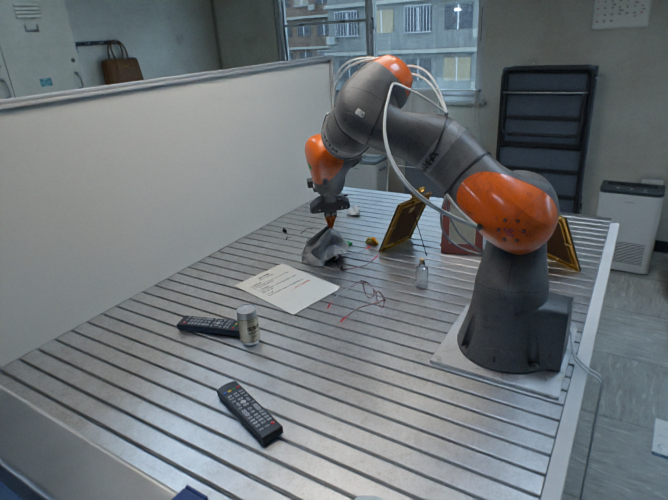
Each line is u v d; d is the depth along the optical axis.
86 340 1.411
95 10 3.613
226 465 0.984
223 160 1.902
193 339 1.383
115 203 1.531
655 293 2.819
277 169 2.196
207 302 1.572
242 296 1.595
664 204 3.186
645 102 3.045
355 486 0.907
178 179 1.728
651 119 3.060
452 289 1.556
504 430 1.009
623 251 3.027
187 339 1.385
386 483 0.911
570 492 1.675
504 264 1.156
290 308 1.502
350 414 1.077
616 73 3.071
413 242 1.912
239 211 2.024
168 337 1.405
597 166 3.313
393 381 1.169
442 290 1.554
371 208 2.308
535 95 3.158
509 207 1.007
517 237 1.013
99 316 1.532
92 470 0.356
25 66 2.864
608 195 2.960
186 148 1.738
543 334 1.141
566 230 1.538
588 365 1.185
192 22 4.358
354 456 0.970
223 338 1.379
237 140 1.951
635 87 3.045
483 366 1.182
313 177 1.537
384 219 2.159
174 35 4.221
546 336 1.140
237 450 1.002
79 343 1.399
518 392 1.116
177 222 1.754
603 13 2.993
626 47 2.997
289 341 1.346
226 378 1.216
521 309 1.123
